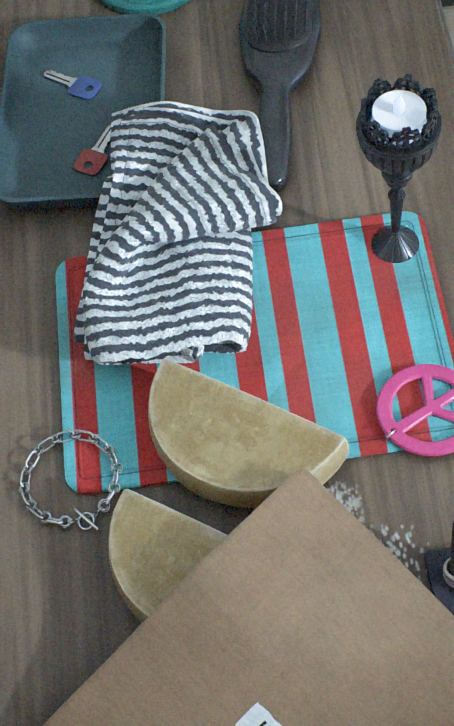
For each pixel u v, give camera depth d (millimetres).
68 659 833
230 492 855
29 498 897
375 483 881
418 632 811
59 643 839
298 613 804
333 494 879
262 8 1100
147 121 1016
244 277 949
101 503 883
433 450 881
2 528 886
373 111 868
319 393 917
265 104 1048
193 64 1102
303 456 858
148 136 1008
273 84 1057
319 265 976
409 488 877
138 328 918
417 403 907
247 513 877
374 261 974
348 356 932
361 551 823
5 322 977
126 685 802
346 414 907
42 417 930
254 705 791
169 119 1018
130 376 938
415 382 916
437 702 793
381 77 1076
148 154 999
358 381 920
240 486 852
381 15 1114
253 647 796
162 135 1010
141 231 928
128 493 861
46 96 1091
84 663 831
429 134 863
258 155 1003
